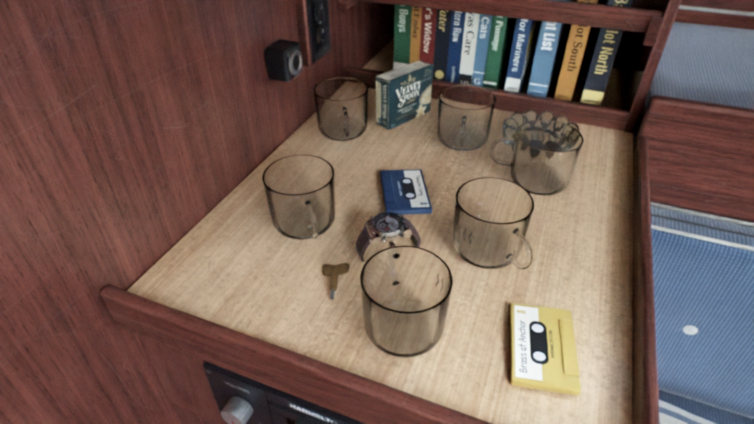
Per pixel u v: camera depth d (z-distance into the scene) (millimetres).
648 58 774
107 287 539
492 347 510
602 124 857
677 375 962
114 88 499
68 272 499
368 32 1069
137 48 514
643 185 678
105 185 516
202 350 518
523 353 492
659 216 826
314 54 823
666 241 806
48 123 442
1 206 421
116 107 506
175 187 616
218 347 499
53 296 489
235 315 546
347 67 989
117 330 581
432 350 508
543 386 465
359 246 603
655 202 861
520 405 460
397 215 605
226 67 654
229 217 679
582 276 587
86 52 461
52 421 524
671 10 721
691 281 829
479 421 417
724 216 829
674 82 915
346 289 574
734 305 824
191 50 587
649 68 777
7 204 425
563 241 635
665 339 922
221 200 713
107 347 573
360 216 678
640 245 590
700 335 888
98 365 566
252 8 676
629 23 753
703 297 837
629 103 861
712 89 890
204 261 612
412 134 850
